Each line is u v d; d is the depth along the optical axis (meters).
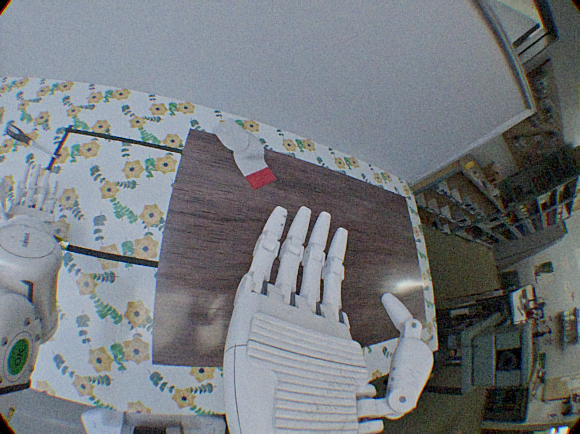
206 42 0.378
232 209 0.481
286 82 0.495
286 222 0.536
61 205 0.297
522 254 3.434
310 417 0.067
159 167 0.431
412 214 0.843
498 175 1.615
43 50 0.245
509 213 2.136
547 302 2.385
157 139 0.449
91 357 0.241
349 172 0.729
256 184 0.532
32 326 0.078
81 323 0.255
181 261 0.390
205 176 0.477
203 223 0.438
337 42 0.393
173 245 0.393
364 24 0.347
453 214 2.183
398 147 0.716
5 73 0.221
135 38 0.328
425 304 0.690
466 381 0.834
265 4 0.313
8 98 0.240
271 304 0.116
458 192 1.763
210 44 0.384
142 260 0.354
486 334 0.874
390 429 1.217
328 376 0.089
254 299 0.114
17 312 0.064
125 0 0.240
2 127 0.228
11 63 0.211
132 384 0.259
